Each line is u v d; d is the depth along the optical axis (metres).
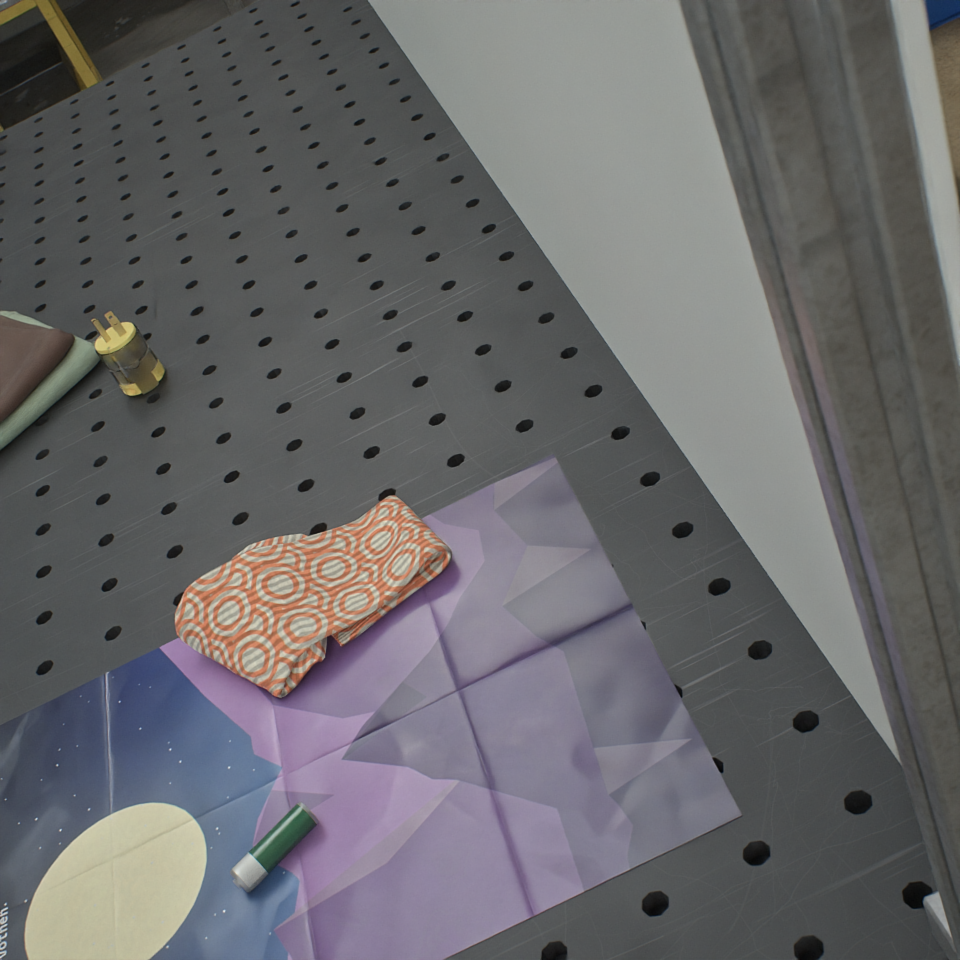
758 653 0.689
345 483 0.907
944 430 0.310
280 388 1.024
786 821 0.604
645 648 0.706
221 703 0.796
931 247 0.280
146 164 1.449
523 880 0.632
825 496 0.348
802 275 0.276
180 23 4.558
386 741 0.726
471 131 1.116
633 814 0.636
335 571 0.820
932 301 0.288
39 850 0.764
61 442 1.088
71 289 1.291
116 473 1.023
